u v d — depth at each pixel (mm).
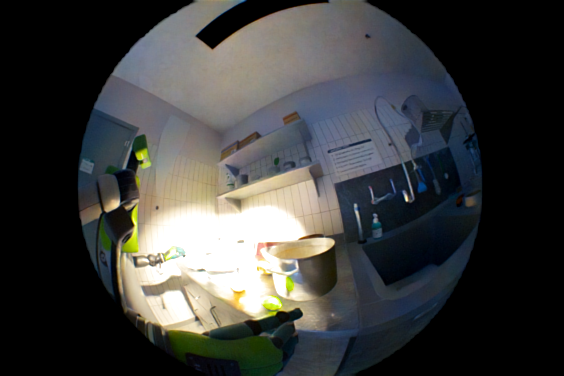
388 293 109
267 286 336
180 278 580
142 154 237
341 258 461
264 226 991
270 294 278
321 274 246
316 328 104
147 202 558
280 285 269
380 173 636
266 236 962
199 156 1243
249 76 884
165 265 515
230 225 1190
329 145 868
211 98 1019
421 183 333
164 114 735
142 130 496
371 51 381
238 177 971
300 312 76
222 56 548
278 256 429
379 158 649
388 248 423
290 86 1096
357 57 552
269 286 335
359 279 239
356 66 686
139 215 451
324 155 873
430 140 364
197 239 956
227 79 845
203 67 583
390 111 613
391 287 288
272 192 1023
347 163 768
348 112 826
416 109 293
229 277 396
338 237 687
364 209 655
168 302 302
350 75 846
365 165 699
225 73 762
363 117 752
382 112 658
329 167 838
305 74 926
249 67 770
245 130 1415
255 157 1109
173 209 809
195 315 428
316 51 608
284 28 349
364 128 740
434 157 343
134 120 365
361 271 279
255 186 843
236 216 1170
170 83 535
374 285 172
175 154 863
